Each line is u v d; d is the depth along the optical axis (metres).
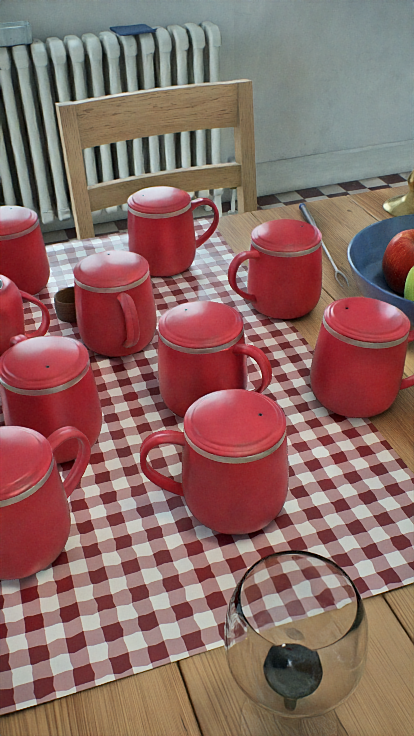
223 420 0.590
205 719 0.503
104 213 2.907
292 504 0.659
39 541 0.573
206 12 2.622
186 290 0.974
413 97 3.087
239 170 1.410
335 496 0.665
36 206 2.803
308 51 2.826
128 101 1.297
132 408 0.777
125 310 0.771
